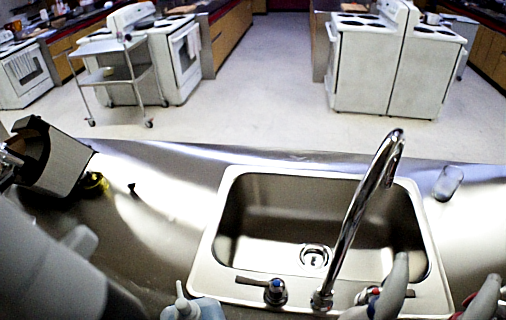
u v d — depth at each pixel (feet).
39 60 12.508
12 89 11.395
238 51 15.257
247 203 3.155
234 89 11.345
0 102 12.143
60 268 0.460
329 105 9.916
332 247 2.868
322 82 11.372
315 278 1.979
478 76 11.991
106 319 0.498
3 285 0.359
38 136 2.376
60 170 2.515
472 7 12.630
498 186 2.488
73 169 2.645
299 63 13.298
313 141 8.289
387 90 8.532
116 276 2.069
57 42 12.937
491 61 10.907
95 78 8.975
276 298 1.768
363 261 2.695
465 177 2.637
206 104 10.495
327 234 2.994
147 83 10.058
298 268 2.715
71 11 15.547
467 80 11.577
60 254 0.485
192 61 11.071
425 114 8.753
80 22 14.255
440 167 2.788
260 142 8.404
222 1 12.677
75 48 14.343
